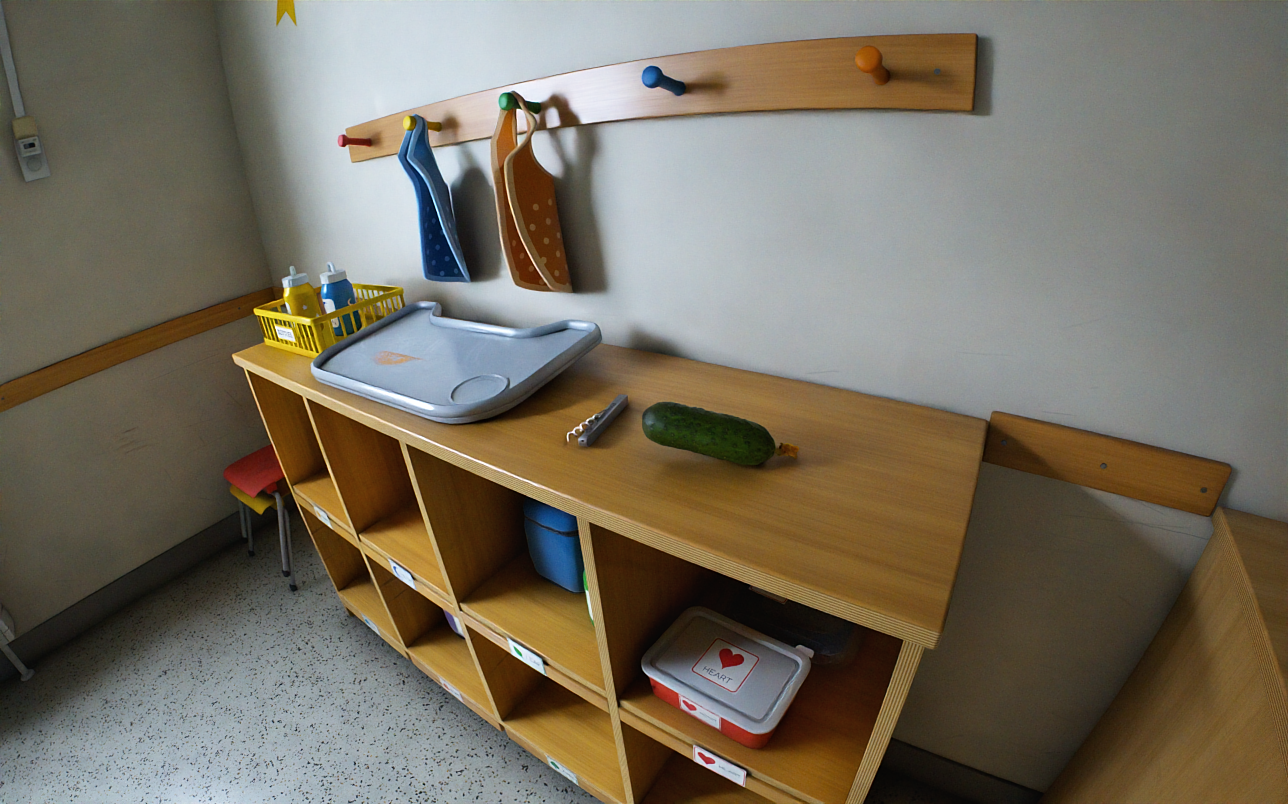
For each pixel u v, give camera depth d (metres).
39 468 1.199
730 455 0.559
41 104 1.005
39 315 1.138
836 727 0.650
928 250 0.604
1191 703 0.437
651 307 0.869
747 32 0.606
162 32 1.200
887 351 0.685
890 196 0.603
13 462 1.135
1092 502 0.598
